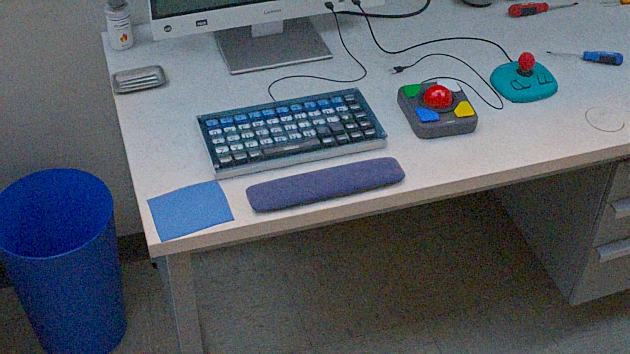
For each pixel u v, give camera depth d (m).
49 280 1.815
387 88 1.689
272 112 1.591
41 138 1.976
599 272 1.902
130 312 2.190
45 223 2.060
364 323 2.179
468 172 1.501
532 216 2.073
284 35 1.815
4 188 2.033
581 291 1.930
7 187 1.926
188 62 1.751
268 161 1.489
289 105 1.613
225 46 1.780
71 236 2.111
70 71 1.884
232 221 1.400
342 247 2.383
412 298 2.244
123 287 2.255
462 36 1.846
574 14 1.941
